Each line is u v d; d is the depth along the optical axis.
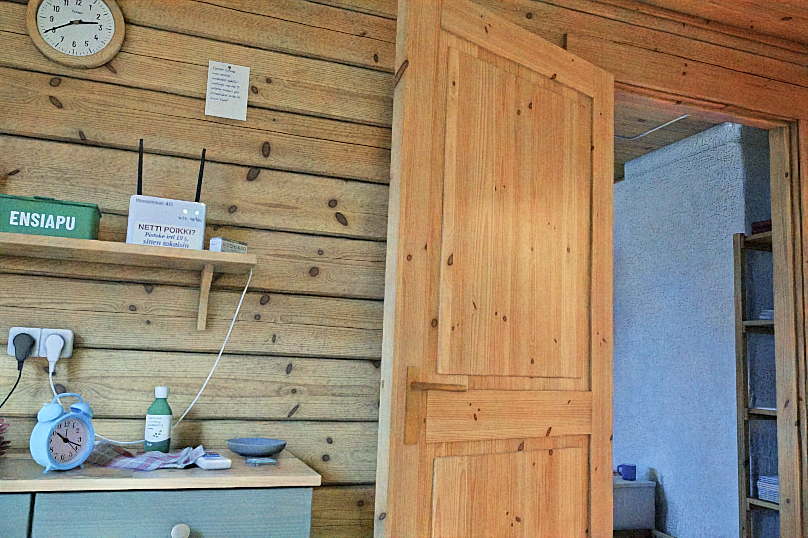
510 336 1.774
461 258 1.682
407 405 1.530
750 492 2.988
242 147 1.811
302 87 1.885
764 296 3.126
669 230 3.602
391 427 1.501
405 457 1.520
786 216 2.495
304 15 1.909
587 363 1.985
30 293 1.606
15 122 1.634
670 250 3.581
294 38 1.892
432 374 1.602
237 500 1.317
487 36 1.796
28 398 1.582
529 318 1.827
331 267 1.858
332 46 1.927
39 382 1.593
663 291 3.605
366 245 1.898
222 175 1.786
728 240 3.216
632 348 3.805
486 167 1.763
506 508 1.719
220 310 1.747
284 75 1.871
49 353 1.546
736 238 3.048
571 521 1.877
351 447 1.823
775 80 2.493
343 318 1.854
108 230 1.678
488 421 1.695
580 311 1.972
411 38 1.623
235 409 1.734
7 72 1.640
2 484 1.181
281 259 1.814
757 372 3.066
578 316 1.964
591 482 1.942
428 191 1.622
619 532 3.374
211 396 1.718
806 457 2.353
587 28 2.233
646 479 3.611
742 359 2.962
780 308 2.501
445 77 1.700
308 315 1.822
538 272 1.865
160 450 1.562
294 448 1.773
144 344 1.678
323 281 1.846
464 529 1.622
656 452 3.556
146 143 1.730
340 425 1.820
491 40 1.805
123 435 1.640
